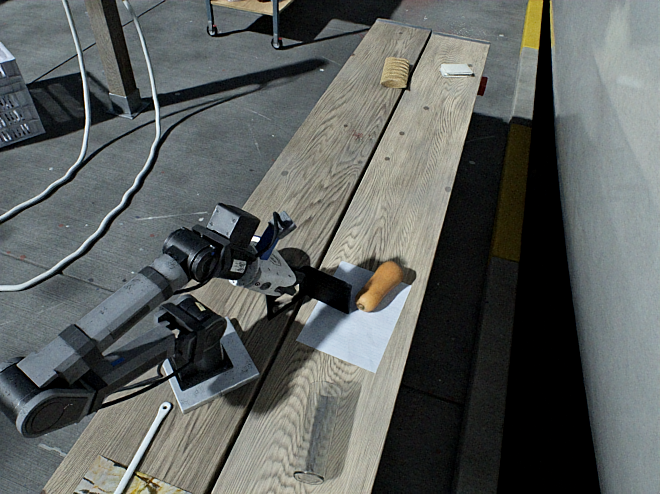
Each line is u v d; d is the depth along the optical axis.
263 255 0.854
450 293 1.918
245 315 1.019
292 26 3.595
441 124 1.566
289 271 0.908
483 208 2.279
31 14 3.544
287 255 1.142
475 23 3.804
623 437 0.719
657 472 0.594
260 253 0.831
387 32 2.040
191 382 0.886
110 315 0.642
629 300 0.724
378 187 1.330
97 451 0.814
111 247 2.000
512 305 1.776
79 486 0.773
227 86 2.945
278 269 0.879
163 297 0.691
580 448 3.099
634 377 0.685
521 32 3.728
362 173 1.395
